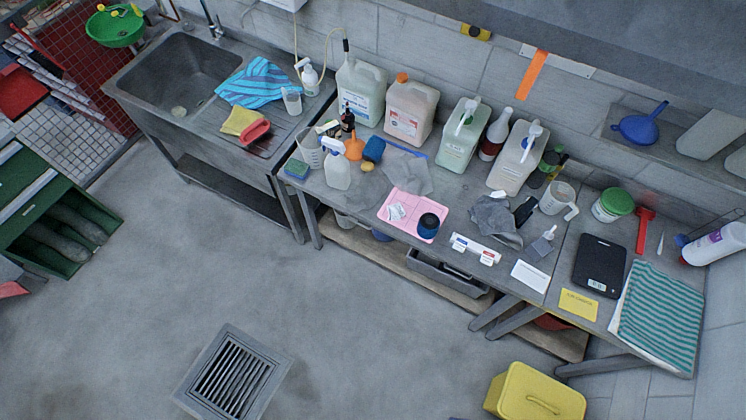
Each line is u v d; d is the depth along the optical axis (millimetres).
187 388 1987
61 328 2124
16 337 2098
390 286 2262
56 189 1930
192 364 2044
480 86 1454
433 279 2065
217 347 2088
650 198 1456
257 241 2389
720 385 1114
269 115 1723
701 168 1117
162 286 2245
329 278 2281
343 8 1477
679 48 587
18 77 1850
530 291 1342
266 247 2371
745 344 1098
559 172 1580
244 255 2344
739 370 1077
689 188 1359
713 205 1366
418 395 1986
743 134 1123
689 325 1270
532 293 1339
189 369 2032
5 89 1823
